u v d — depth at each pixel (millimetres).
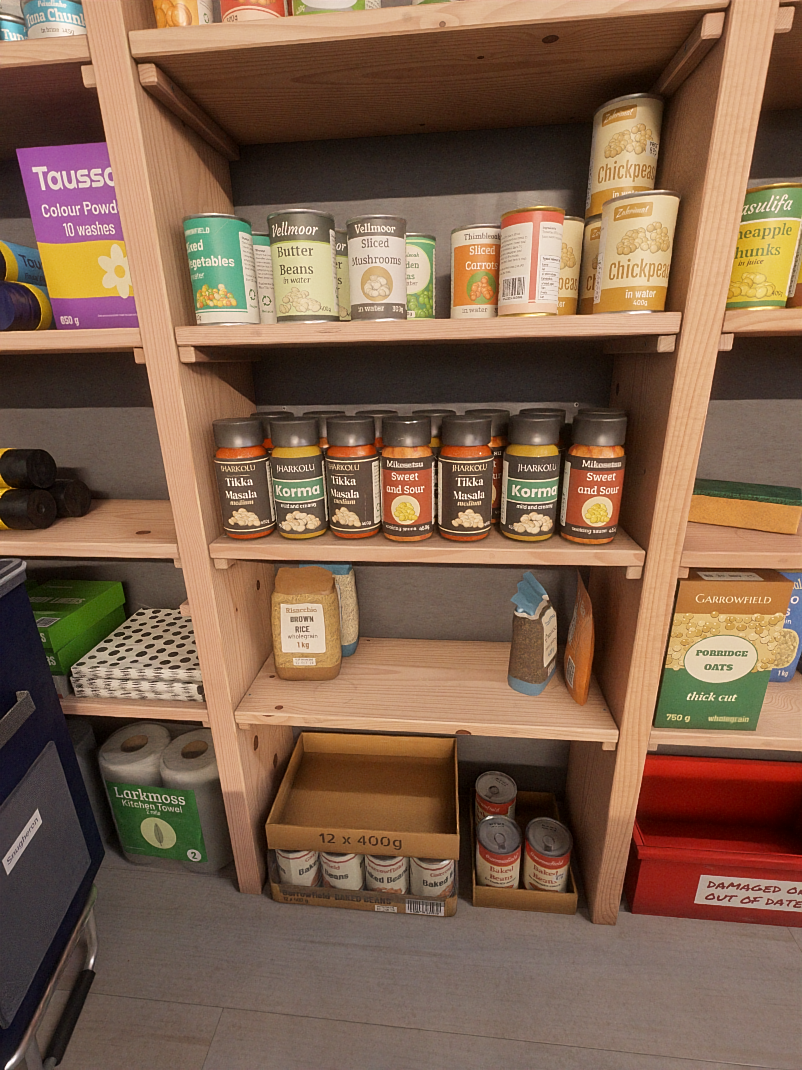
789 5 436
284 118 620
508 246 539
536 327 533
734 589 617
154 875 903
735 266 518
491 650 884
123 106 500
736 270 518
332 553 643
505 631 905
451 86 555
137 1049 675
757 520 659
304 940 797
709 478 782
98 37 483
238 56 492
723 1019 692
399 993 728
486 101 589
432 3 455
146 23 513
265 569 863
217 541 667
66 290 625
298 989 735
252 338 565
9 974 562
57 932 665
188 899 862
